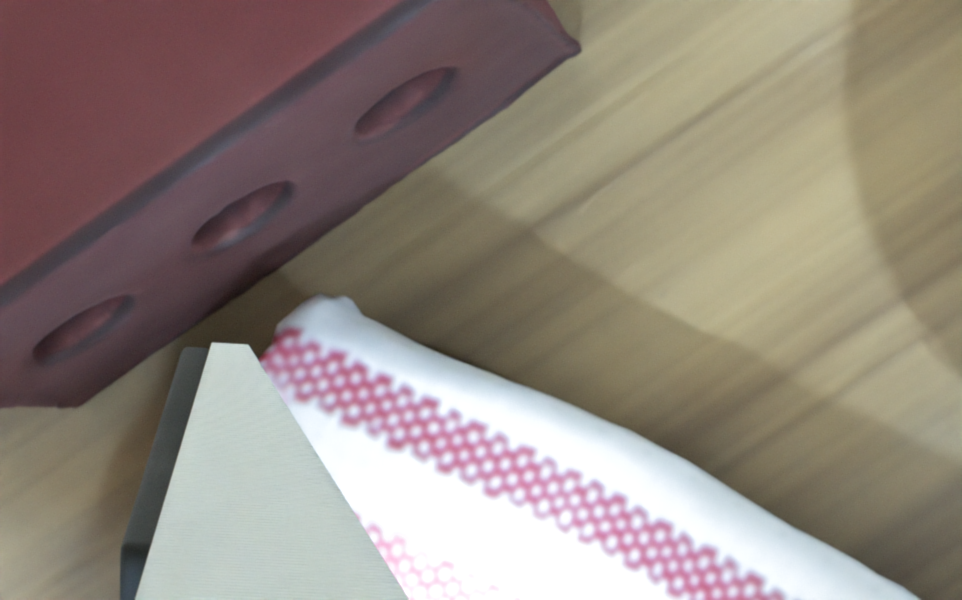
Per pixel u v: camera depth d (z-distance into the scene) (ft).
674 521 0.881
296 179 0.876
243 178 0.836
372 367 0.896
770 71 0.929
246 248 0.916
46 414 0.986
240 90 0.798
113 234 0.809
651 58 0.940
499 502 0.888
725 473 0.925
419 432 0.891
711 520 0.878
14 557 0.986
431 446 0.890
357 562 0.450
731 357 0.926
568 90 0.946
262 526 0.463
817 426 0.918
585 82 0.945
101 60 0.808
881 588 0.869
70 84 0.810
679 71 0.937
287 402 0.894
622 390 0.935
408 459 0.889
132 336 0.935
